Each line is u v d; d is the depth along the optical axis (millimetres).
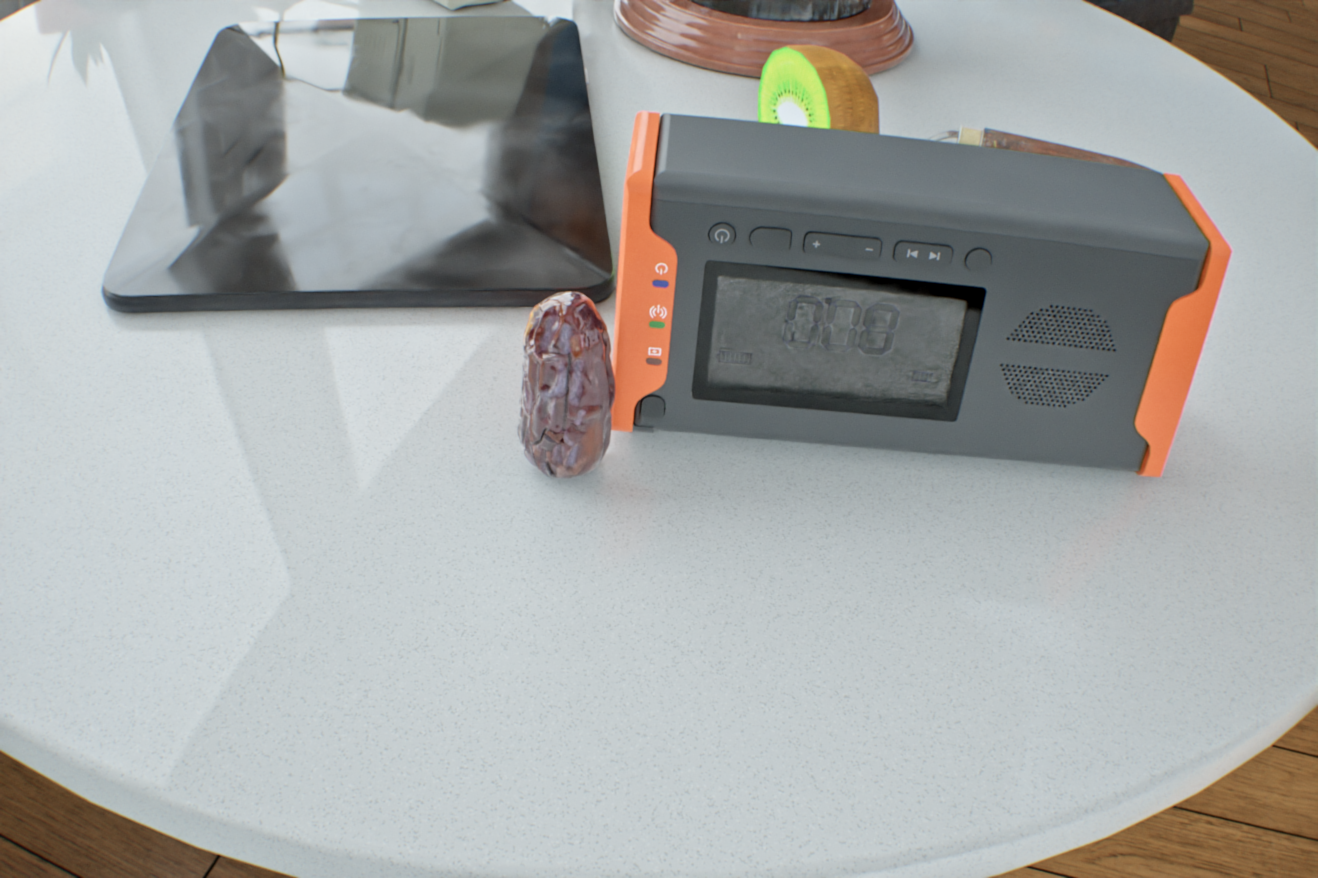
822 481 376
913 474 381
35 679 296
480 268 436
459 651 317
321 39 585
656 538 353
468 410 390
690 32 597
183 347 405
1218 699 318
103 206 472
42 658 301
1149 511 375
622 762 295
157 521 343
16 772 1111
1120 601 345
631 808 285
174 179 474
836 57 484
